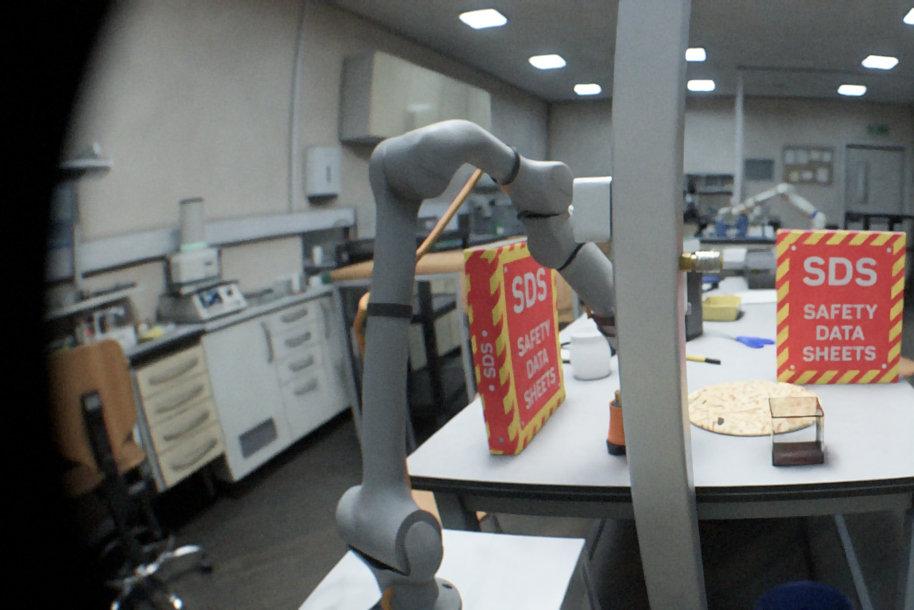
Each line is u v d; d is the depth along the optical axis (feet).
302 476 5.660
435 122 11.586
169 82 3.441
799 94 24.006
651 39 1.641
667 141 1.731
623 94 1.668
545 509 2.373
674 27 1.646
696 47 15.846
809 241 3.481
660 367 1.893
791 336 3.602
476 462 2.264
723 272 24.060
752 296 6.896
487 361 2.266
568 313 10.705
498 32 12.029
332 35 7.569
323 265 8.127
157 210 3.714
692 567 2.090
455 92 12.419
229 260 5.595
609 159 23.830
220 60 4.510
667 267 1.823
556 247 2.121
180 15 3.230
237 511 4.306
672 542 2.050
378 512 1.184
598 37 13.888
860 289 3.593
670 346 1.883
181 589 2.590
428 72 10.794
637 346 1.862
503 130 18.012
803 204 14.520
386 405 1.252
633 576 5.235
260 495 4.846
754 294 7.045
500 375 2.292
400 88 9.662
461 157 1.466
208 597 2.761
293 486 5.343
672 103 1.705
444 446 2.370
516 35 12.568
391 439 1.260
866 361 3.706
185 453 3.418
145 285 3.308
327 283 7.392
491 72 15.978
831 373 3.693
